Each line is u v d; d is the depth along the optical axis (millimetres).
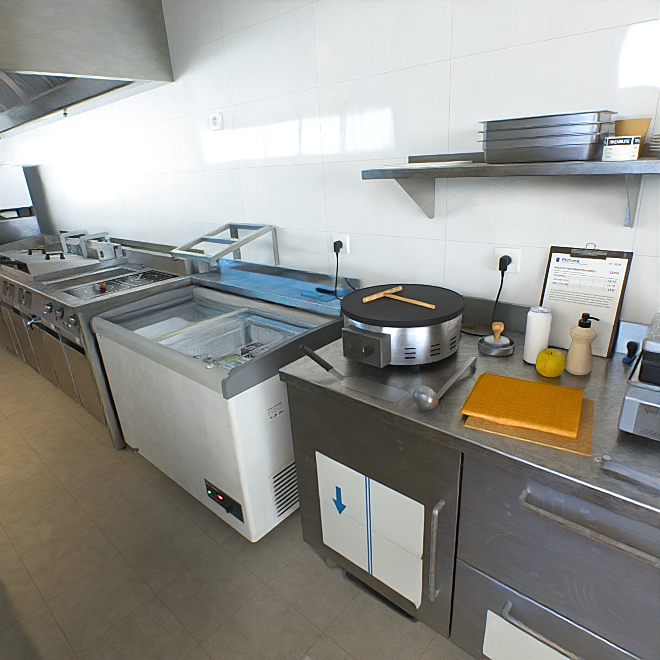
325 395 1268
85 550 1872
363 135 1740
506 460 933
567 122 1092
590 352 1206
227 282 2466
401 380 1264
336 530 1483
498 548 1046
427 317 1265
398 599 1375
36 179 4408
